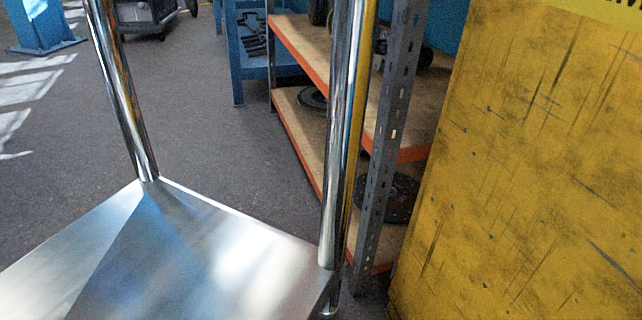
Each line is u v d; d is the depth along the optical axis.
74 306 0.561
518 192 0.382
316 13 1.225
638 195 0.254
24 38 2.266
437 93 0.806
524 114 0.358
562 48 0.301
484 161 0.429
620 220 0.271
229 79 1.981
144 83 1.888
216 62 2.209
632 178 0.257
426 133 0.643
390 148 0.582
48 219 1.003
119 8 2.363
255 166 1.297
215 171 1.258
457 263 0.514
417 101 0.761
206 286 0.621
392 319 0.784
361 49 0.405
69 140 1.374
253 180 1.227
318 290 0.630
